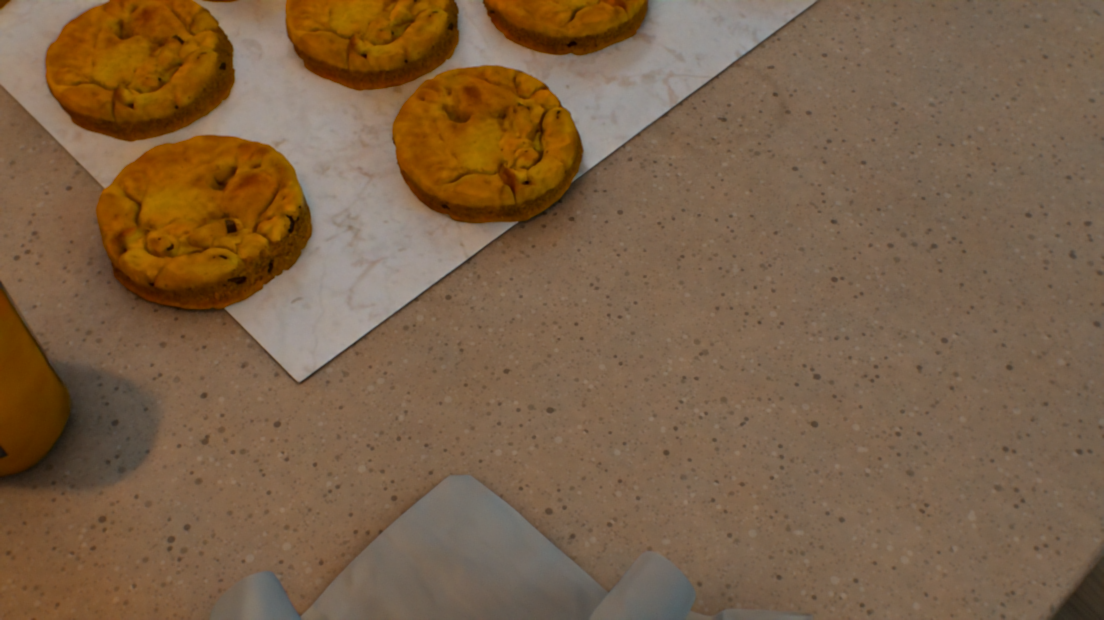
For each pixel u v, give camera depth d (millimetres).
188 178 573
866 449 503
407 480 496
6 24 671
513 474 497
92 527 485
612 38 653
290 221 557
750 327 542
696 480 495
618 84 638
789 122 621
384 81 635
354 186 595
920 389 521
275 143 614
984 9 673
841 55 651
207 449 506
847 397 519
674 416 514
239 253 545
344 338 539
